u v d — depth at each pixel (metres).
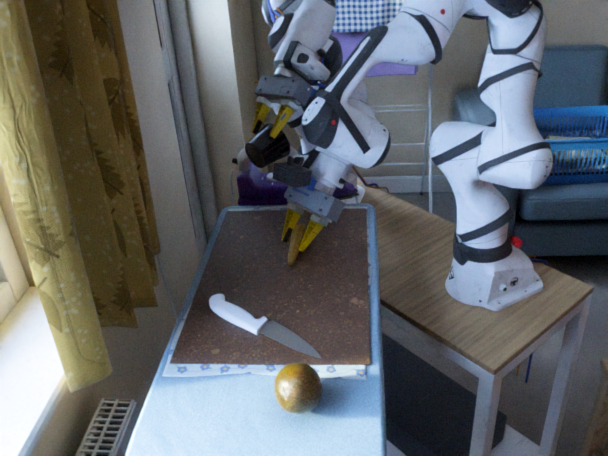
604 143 2.286
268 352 1.008
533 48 1.138
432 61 1.189
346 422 0.873
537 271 1.422
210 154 2.730
